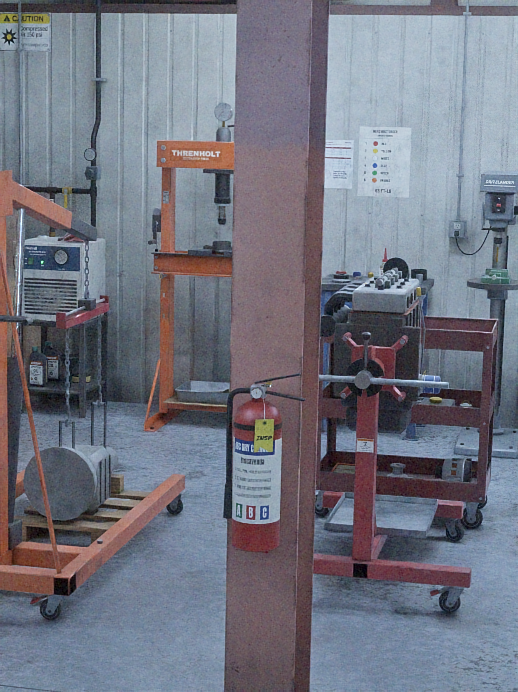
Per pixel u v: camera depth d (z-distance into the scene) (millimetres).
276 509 3771
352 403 5342
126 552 5752
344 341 5199
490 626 5003
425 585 5427
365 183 8201
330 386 6606
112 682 4438
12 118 8612
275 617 3929
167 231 8039
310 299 4034
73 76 8497
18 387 5227
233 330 3829
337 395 5318
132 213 8537
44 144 8592
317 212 3991
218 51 8278
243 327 3822
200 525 6153
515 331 8143
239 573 3932
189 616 5036
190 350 8598
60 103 8531
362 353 4982
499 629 4975
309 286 4029
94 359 8739
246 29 3697
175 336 8596
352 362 5015
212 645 4766
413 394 5254
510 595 5334
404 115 8094
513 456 7489
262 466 3724
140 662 4604
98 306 6107
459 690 4435
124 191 8527
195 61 8320
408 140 8109
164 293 8570
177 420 8249
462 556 5798
